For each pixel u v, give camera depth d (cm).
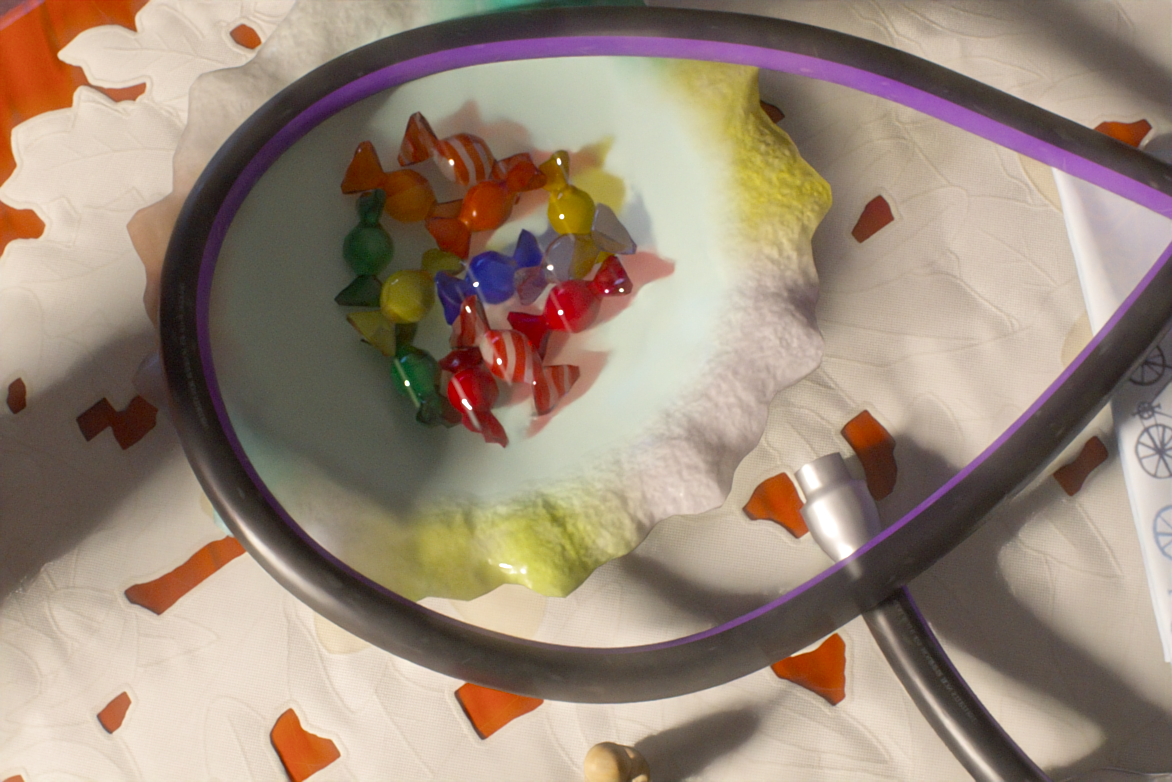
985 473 46.6
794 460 51.4
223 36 57.8
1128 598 49.3
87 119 57.1
